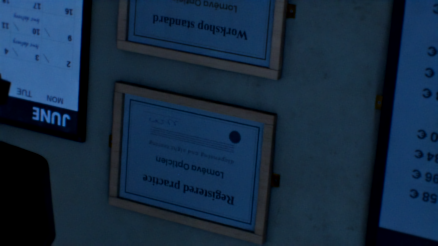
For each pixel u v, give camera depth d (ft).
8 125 7.850
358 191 6.758
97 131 7.520
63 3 7.382
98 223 7.674
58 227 7.837
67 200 7.752
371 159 6.678
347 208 6.814
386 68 6.461
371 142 6.655
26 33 7.567
